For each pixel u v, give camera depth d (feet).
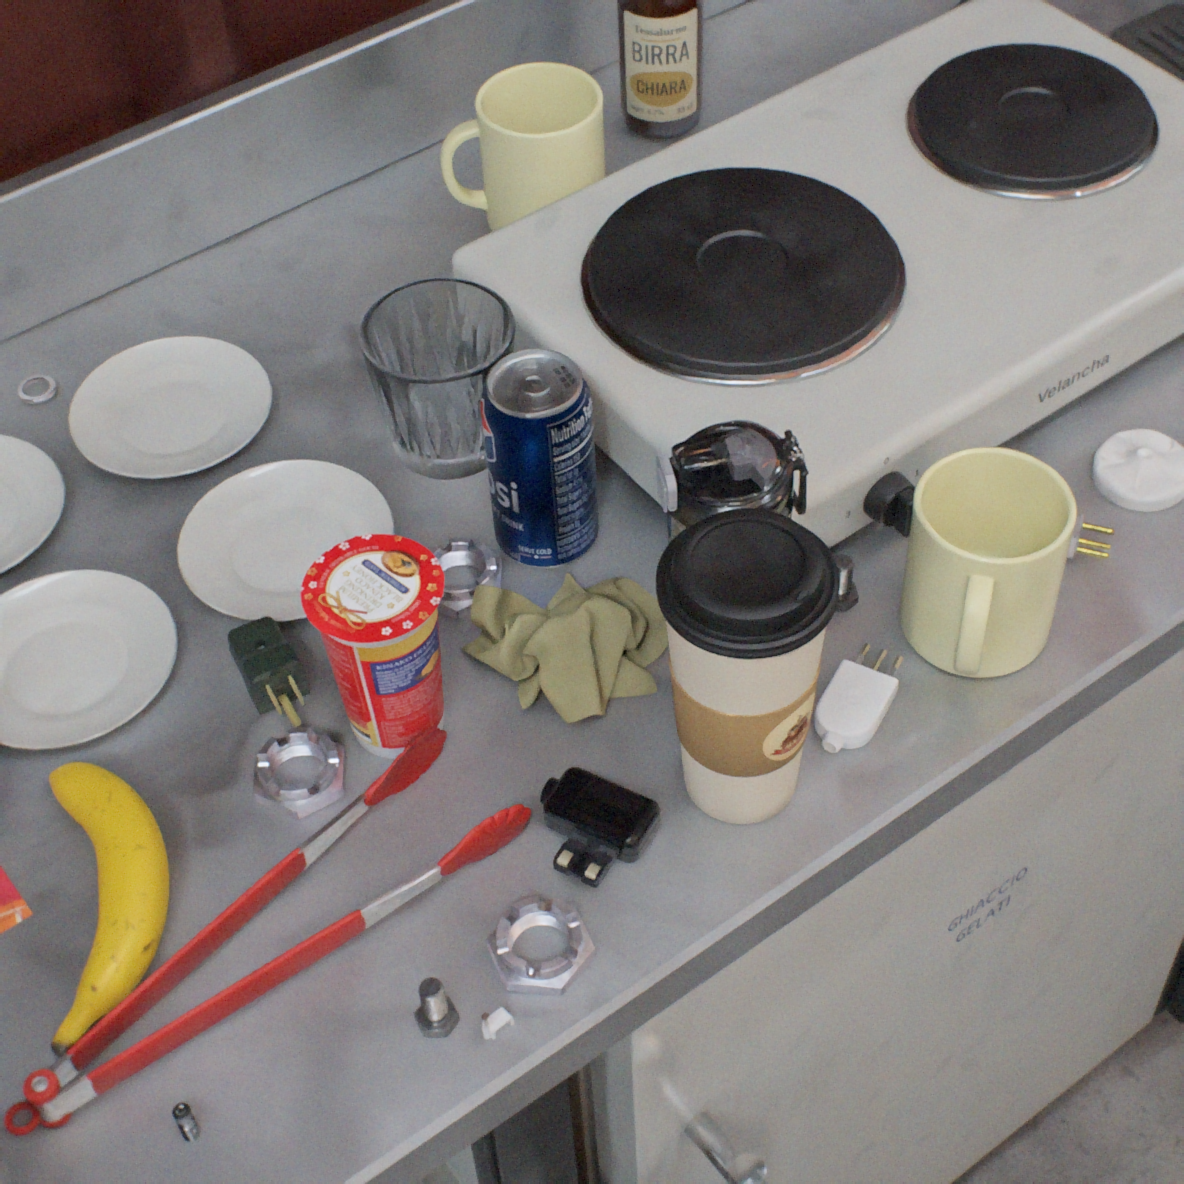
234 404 3.805
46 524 3.579
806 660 2.812
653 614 3.432
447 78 4.300
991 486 3.305
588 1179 4.174
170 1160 2.781
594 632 3.268
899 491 3.373
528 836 3.131
